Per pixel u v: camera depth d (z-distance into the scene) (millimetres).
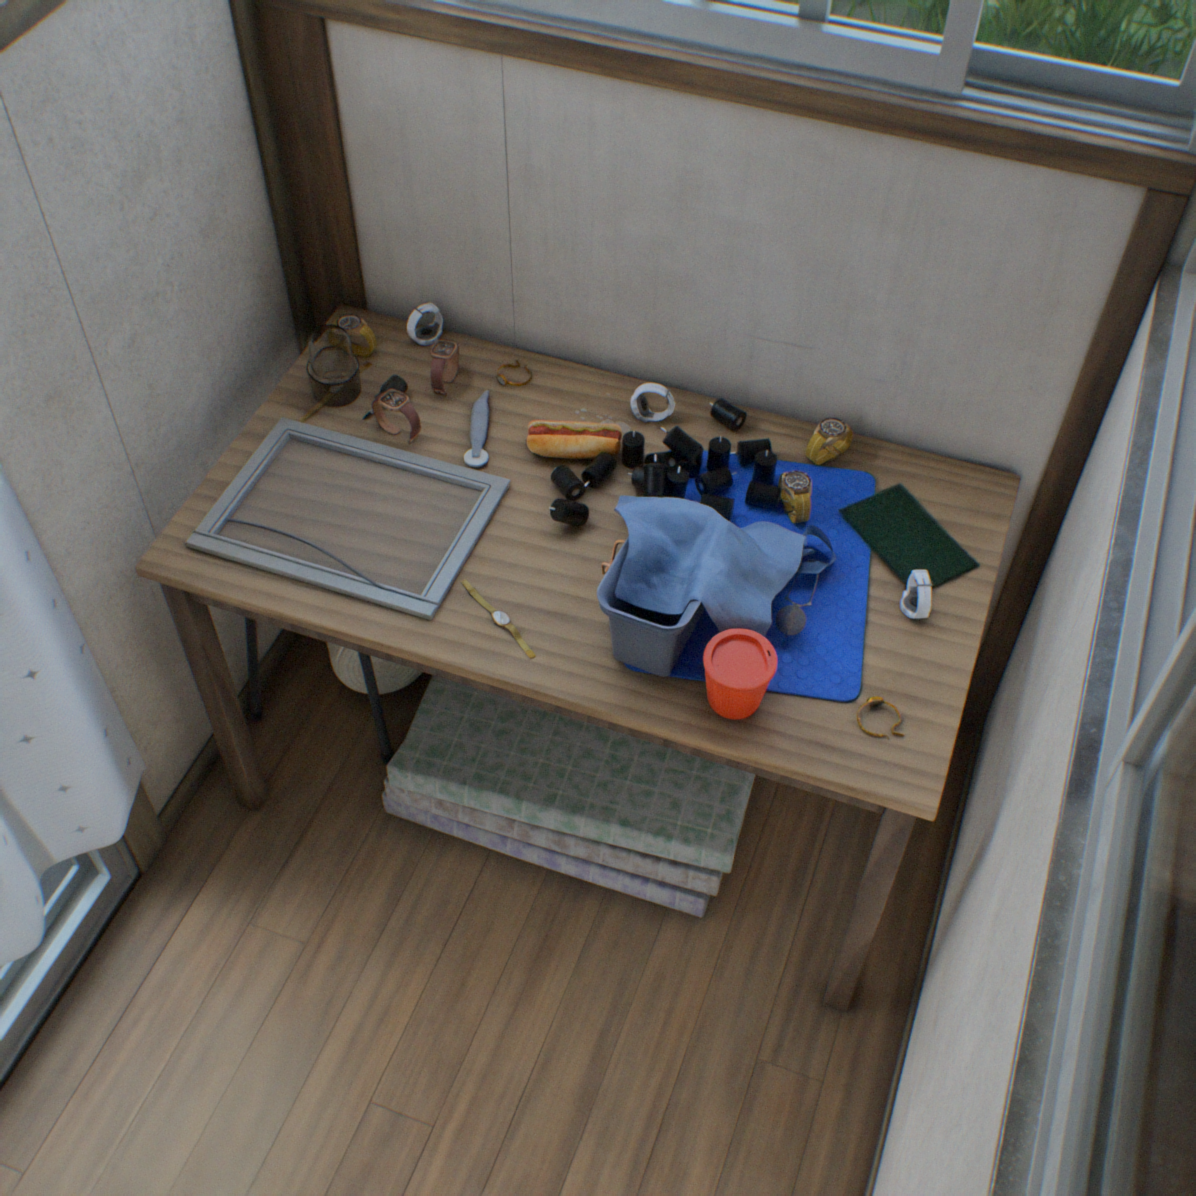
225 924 2413
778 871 2496
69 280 1833
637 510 1921
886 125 1831
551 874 2485
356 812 2560
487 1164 2161
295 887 2460
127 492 2100
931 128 1812
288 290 2388
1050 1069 1143
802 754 1846
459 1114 2210
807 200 1974
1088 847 1276
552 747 2430
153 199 1957
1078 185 1817
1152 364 1720
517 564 2052
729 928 2423
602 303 2245
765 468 2120
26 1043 2269
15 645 1816
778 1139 2193
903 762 1841
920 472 2189
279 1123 2196
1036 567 2322
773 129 1911
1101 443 1972
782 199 1987
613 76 1918
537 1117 2209
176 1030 2290
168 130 1945
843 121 1848
